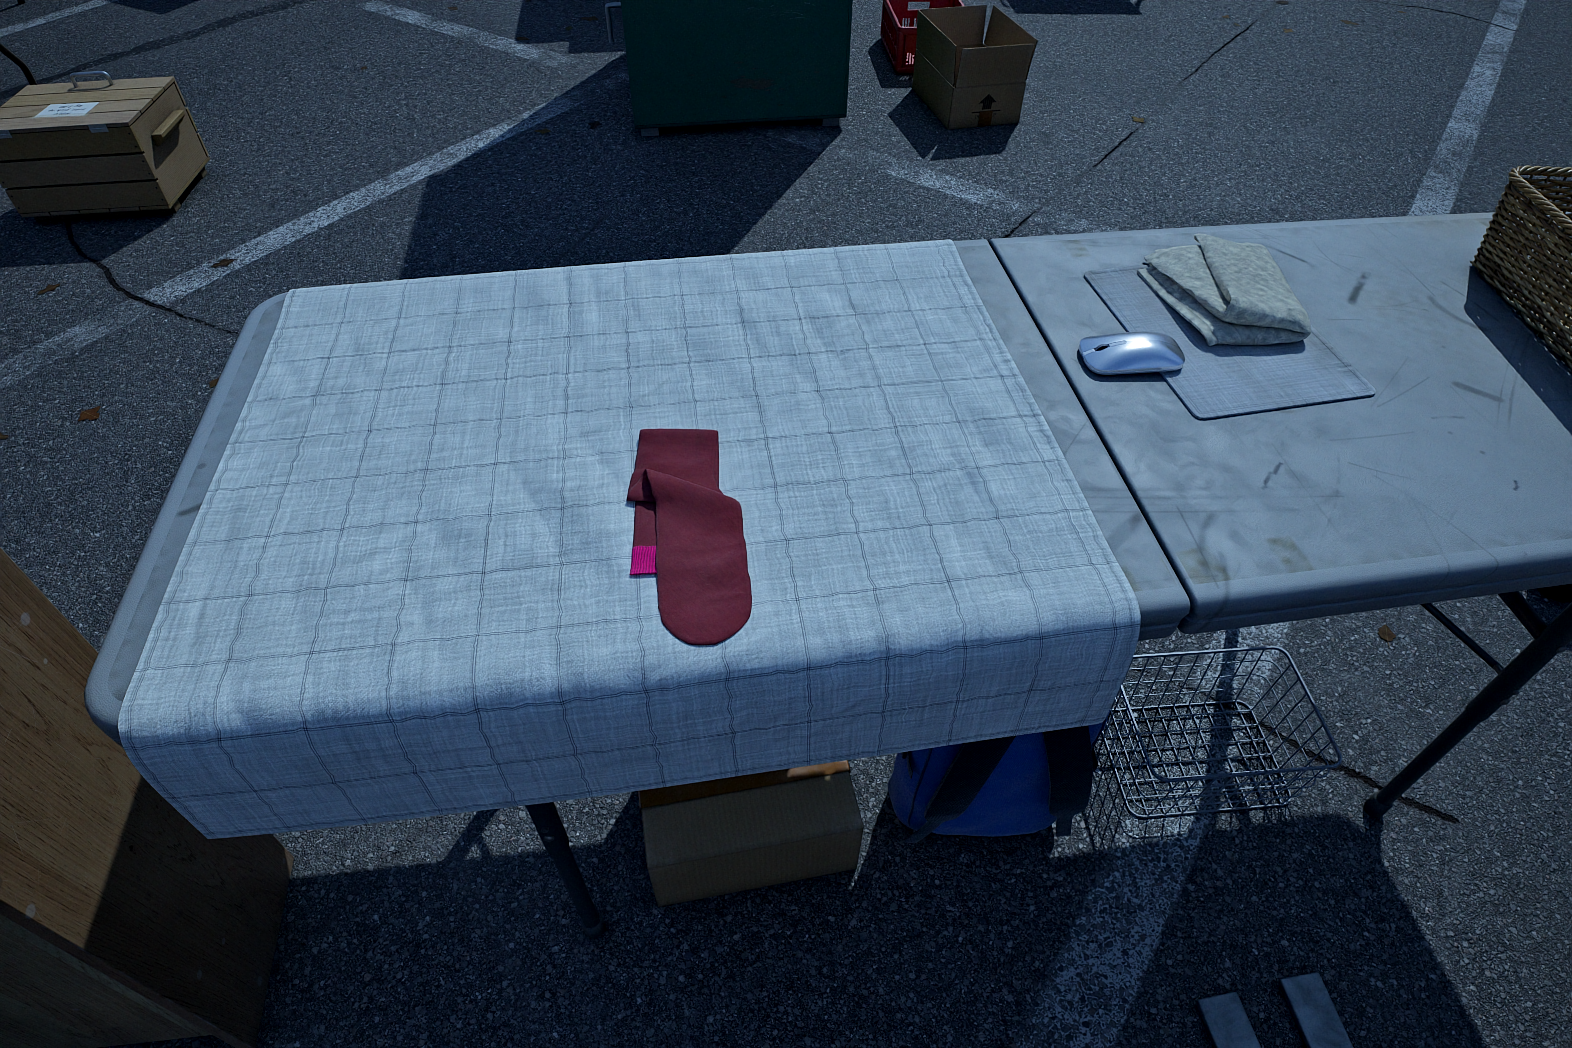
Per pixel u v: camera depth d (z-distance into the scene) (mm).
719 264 1109
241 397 938
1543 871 1343
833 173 2860
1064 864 1356
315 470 862
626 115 3149
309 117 3144
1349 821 1402
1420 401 952
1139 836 1386
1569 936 1276
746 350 996
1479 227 1215
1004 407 934
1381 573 788
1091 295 1080
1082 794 1199
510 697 705
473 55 3538
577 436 898
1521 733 1508
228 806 737
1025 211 2708
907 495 846
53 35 3765
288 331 1016
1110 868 1352
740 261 1114
